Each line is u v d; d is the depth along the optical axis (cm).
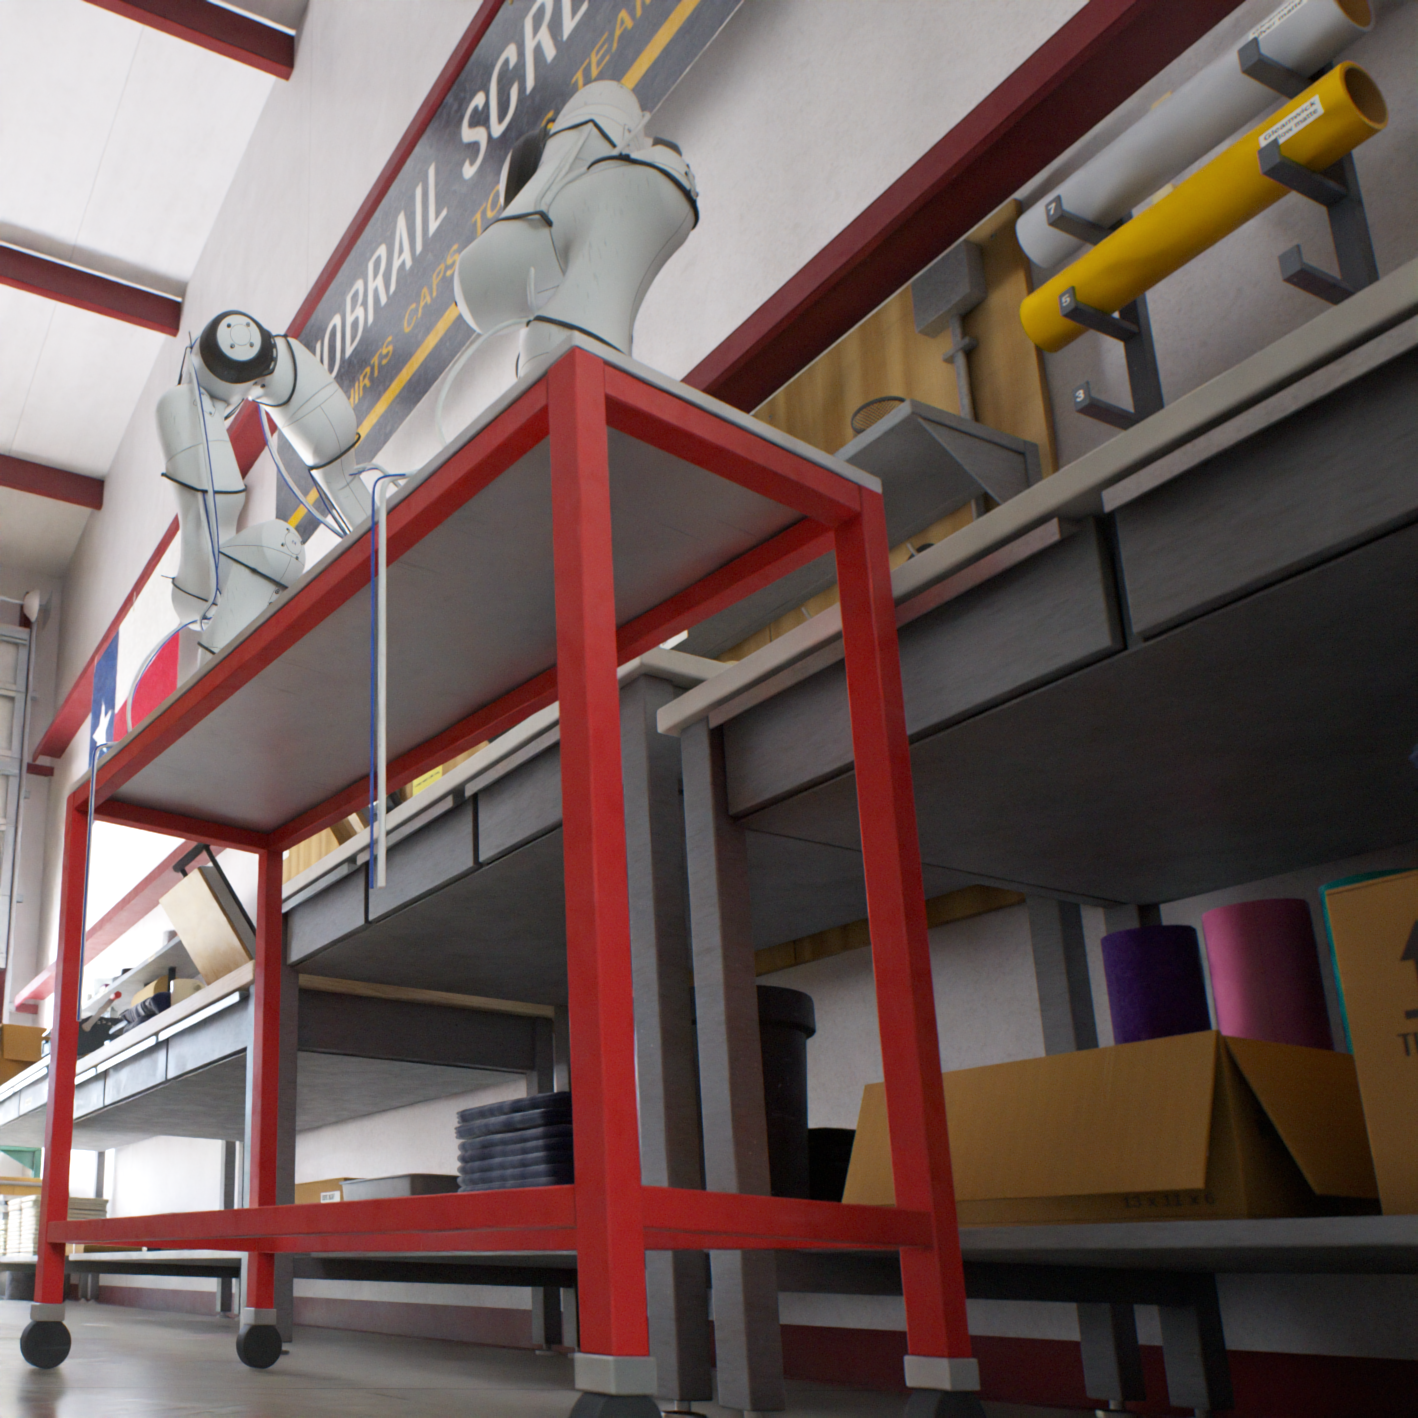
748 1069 130.4
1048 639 103.1
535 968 239.4
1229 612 92.1
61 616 906.2
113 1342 252.4
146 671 589.1
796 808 131.5
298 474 430.3
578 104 138.6
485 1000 272.8
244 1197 249.2
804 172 245.3
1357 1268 120.9
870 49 232.7
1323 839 135.0
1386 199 151.5
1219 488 91.9
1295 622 93.1
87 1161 667.1
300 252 514.2
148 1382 158.3
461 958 234.1
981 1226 116.6
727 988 131.7
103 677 670.6
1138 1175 100.0
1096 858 143.0
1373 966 88.0
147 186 623.5
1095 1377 157.1
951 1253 99.2
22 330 707.3
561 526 97.3
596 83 141.5
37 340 714.0
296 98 541.3
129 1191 589.7
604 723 92.2
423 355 349.1
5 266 651.5
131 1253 342.1
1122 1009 148.1
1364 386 83.9
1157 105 163.6
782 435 110.0
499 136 321.9
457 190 340.9
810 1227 92.4
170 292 683.1
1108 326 169.3
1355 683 101.7
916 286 207.9
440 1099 334.6
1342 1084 102.0
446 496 113.6
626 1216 83.9
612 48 277.3
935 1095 102.1
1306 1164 93.9
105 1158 620.5
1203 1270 140.8
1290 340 85.8
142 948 615.2
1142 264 161.4
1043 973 169.4
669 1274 134.5
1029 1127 110.8
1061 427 188.1
